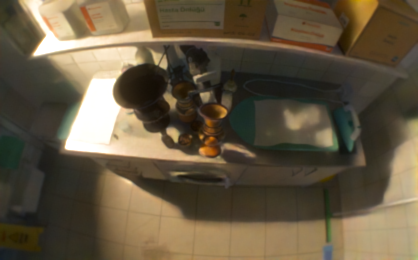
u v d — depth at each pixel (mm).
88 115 1087
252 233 1584
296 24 558
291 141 914
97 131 1036
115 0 579
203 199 1735
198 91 789
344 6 564
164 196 1748
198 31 631
